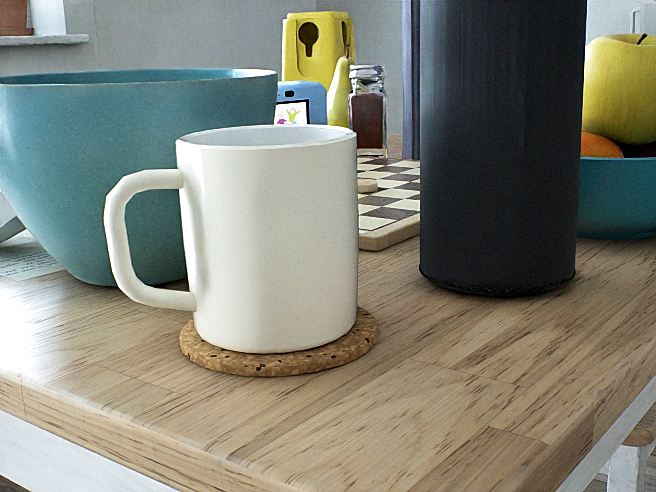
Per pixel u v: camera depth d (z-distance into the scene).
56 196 0.430
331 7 3.104
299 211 0.339
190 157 0.344
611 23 2.488
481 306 0.429
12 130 0.420
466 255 0.433
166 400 0.330
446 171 0.431
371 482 0.265
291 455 0.284
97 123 0.408
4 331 0.415
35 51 2.216
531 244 0.426
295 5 3.049
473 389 0.331
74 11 2.297
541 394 0.324
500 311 0.421
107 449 0.327
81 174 0.420
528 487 0.271
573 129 0.425
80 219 0.436
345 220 0.357
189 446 0.295
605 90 0.530
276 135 0.406
